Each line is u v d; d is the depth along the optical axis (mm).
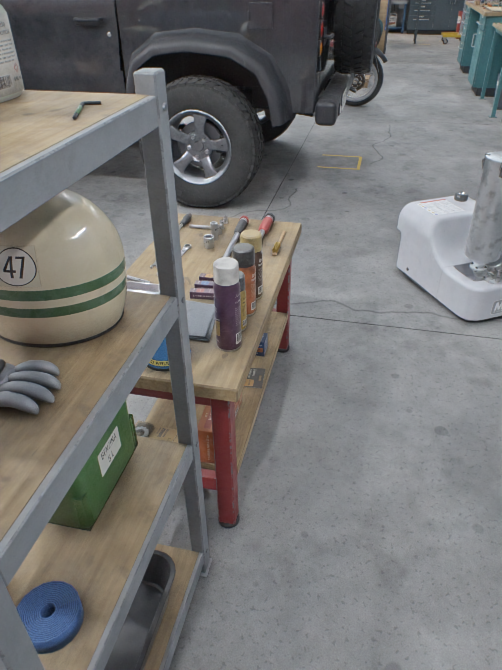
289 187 4015
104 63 3400
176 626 1259
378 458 1811
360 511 1637
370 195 3863
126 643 1224
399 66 8669
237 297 1295
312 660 1288
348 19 3360
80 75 3466
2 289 778
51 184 560
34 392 720
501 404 2027
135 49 3310
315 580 1455
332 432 1913
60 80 3514
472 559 1502
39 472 640
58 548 981
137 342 859
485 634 1334
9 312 802
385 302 2643
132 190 3989
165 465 1142
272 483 1728
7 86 750
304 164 4473
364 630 1345
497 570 1474
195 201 3640
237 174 3467
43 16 3317
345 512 1634
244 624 1359
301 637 1332
